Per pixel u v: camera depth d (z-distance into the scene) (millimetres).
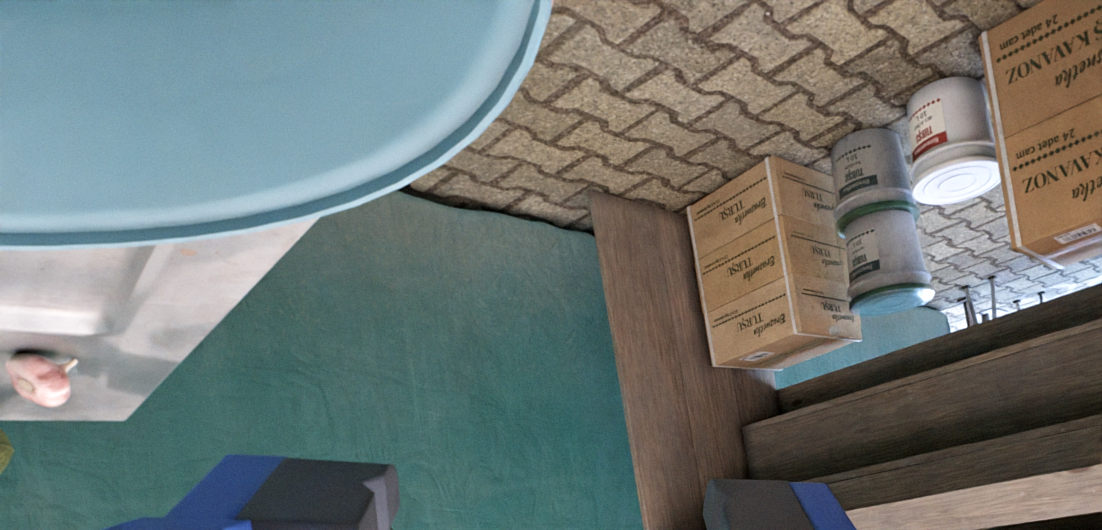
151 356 889
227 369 1768
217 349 1756
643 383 2407
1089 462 1743
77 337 801
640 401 2389
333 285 1971
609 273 2361
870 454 2391
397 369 2067
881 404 2347
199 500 69
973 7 1794
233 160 299
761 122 2137
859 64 1940
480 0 232
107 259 646
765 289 2393
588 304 2563
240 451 1772
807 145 2306
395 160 290
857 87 2045
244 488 72
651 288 2480
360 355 1997
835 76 1975
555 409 2402
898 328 3999
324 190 303
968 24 1858
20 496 1497
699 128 2112
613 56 1754
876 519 1839
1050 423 2031
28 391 819
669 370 2495
